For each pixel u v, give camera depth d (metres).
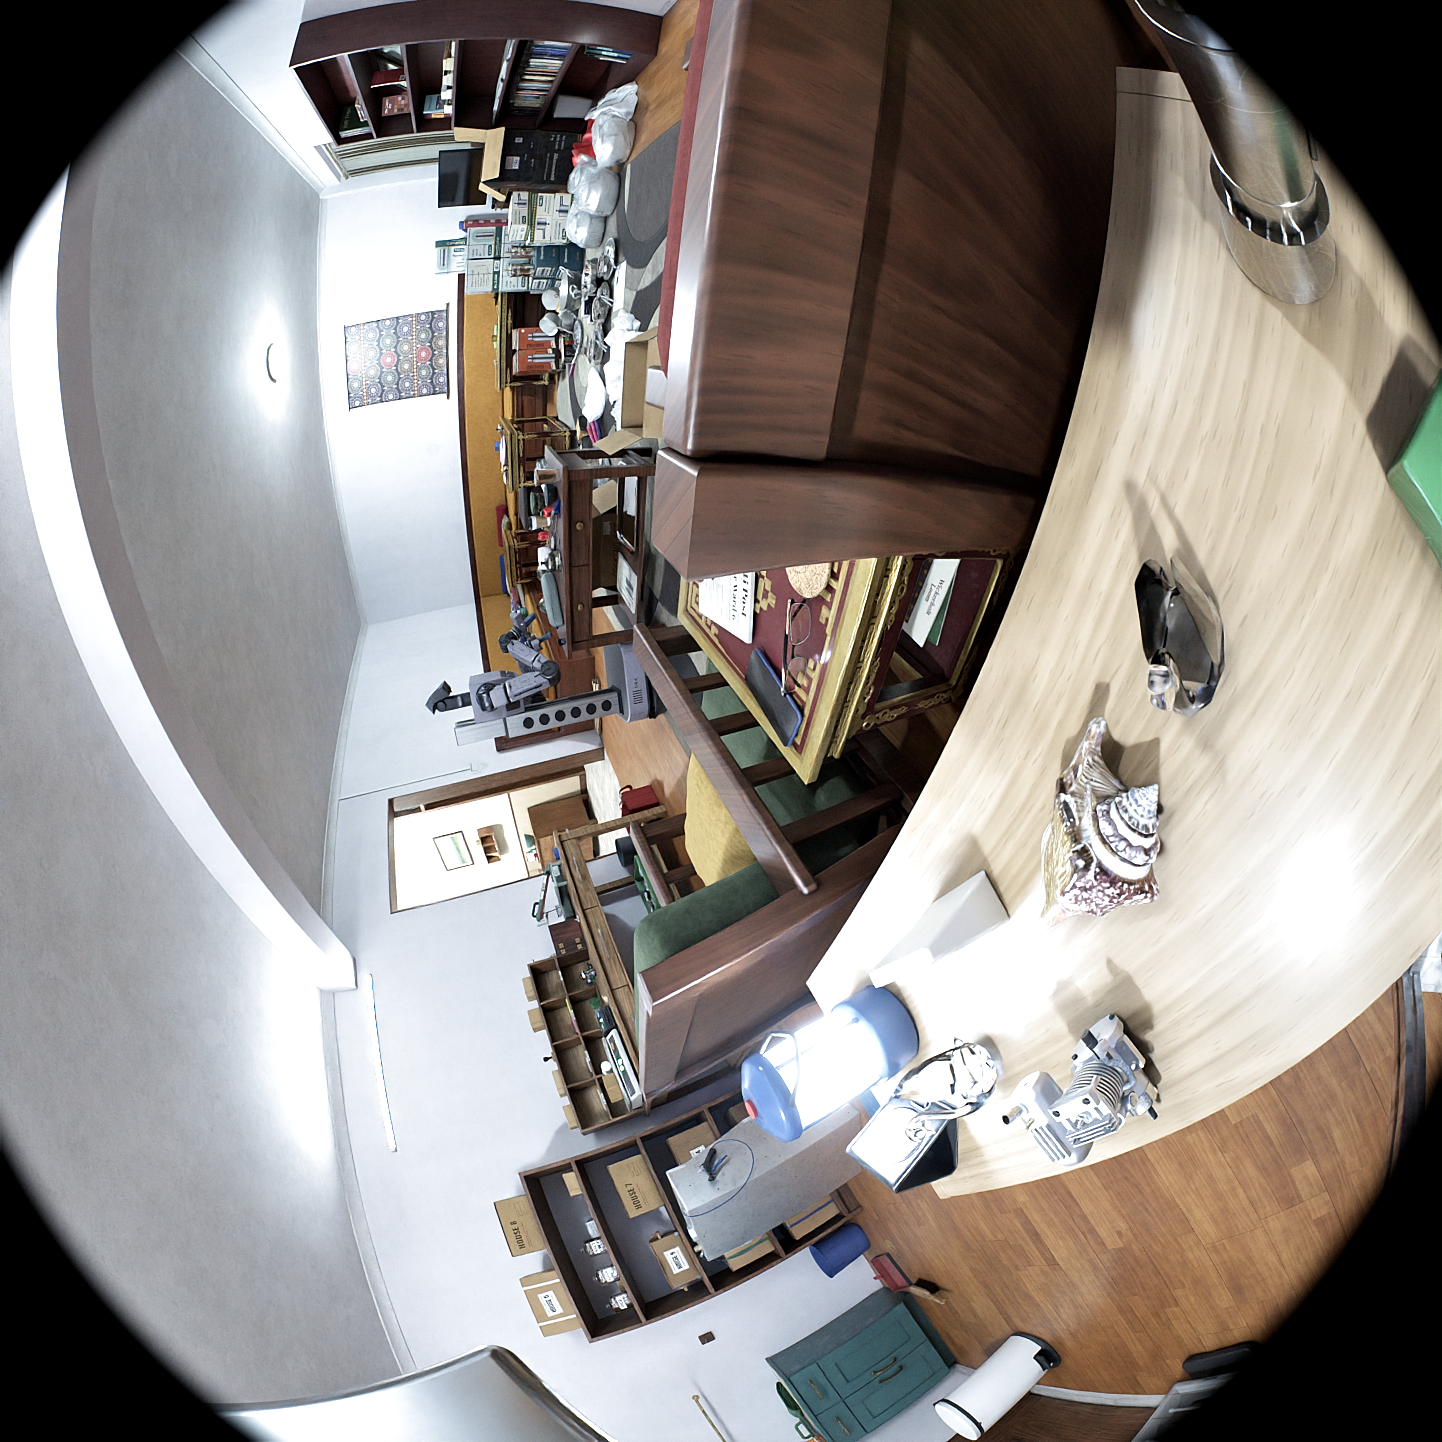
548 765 4.452
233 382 1.854
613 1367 1.133
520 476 3.610
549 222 2.402
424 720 4.604
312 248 2.630
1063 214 0.195
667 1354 1.234
